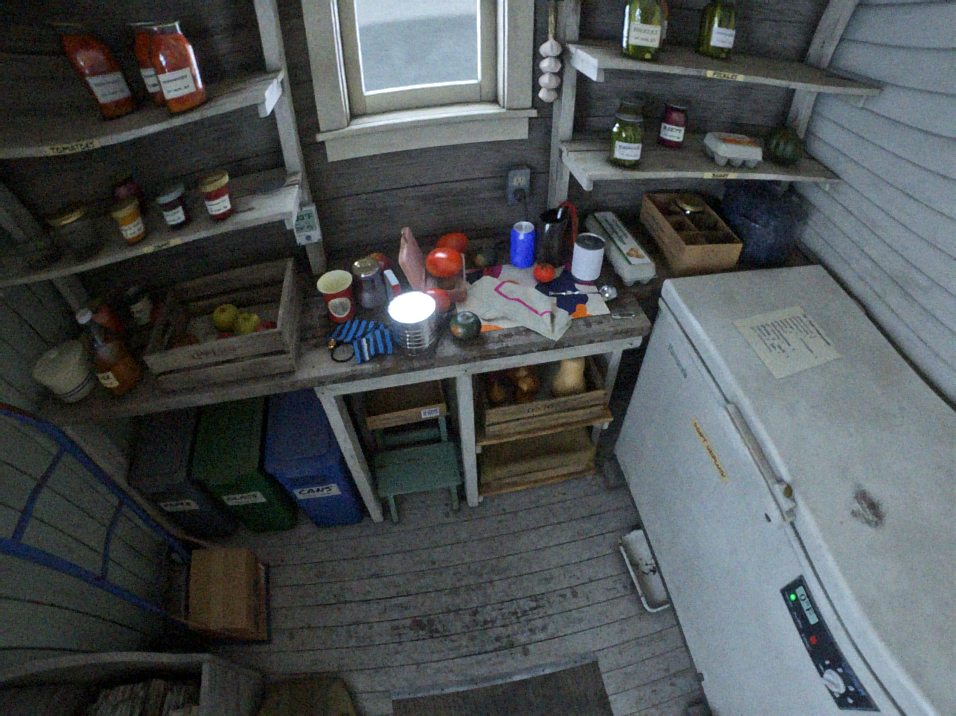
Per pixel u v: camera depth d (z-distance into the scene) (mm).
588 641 1471
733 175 1154
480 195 1414
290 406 1566
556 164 1289
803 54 1187
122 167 1054
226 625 1296
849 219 1248
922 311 1047
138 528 1440
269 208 1020
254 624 1373
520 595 1596
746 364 1049
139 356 1170
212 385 1099
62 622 1022
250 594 1420
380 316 1254
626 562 1614
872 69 1043
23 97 892
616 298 1294
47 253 981
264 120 1099
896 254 1099
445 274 1245
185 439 1472
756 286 1245
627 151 1085
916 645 611
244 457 1426
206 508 1528
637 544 1706
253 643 1423
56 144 743
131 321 1274
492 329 1213
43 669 865
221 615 1316
